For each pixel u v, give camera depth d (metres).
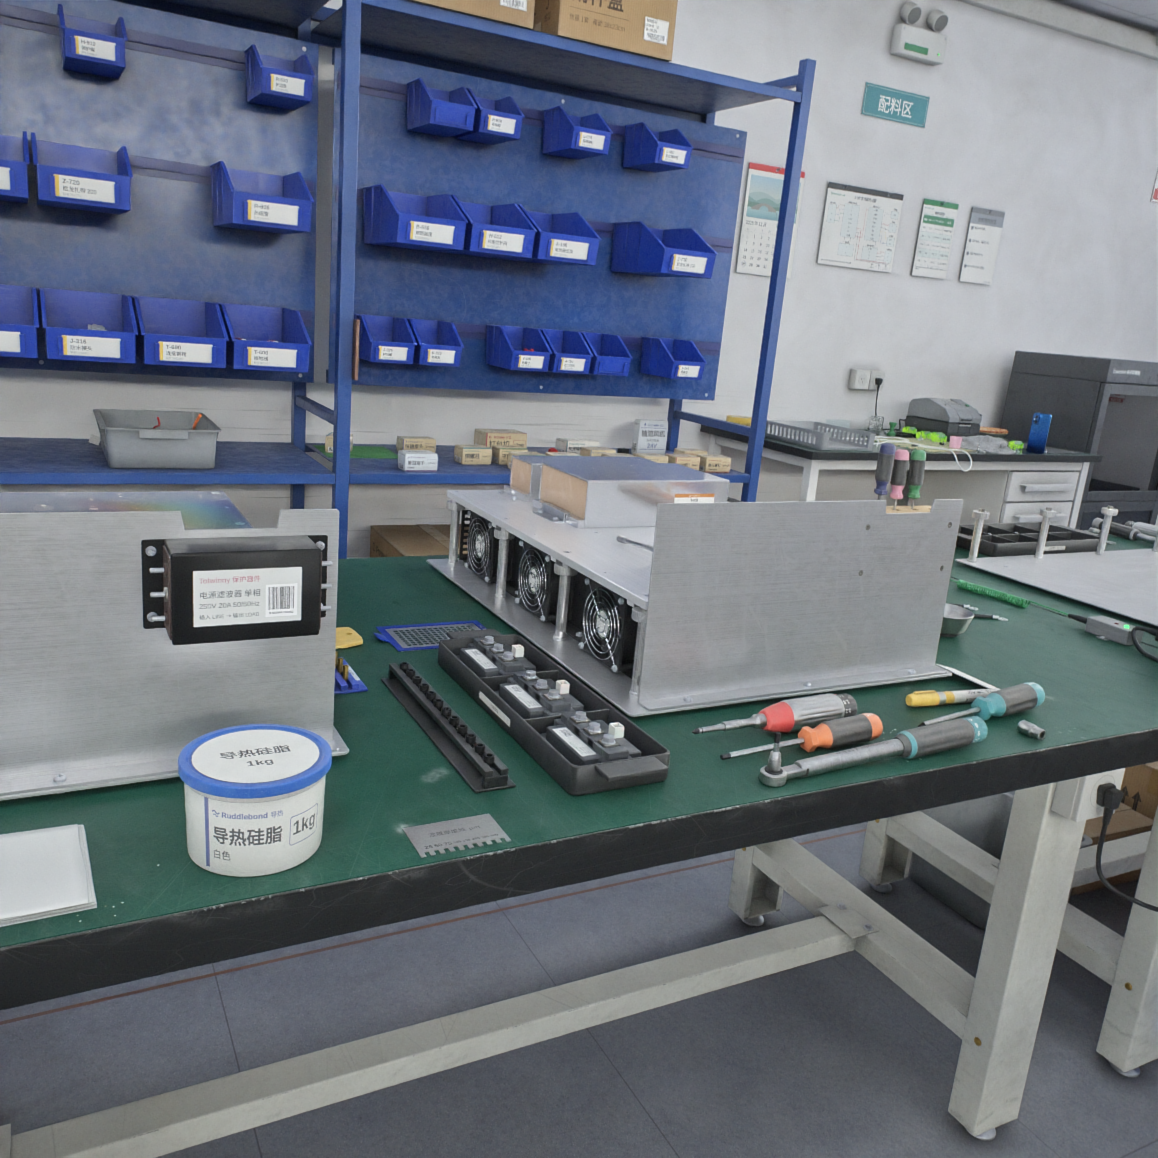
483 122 2.867
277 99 2.669
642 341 3.522
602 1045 1.731
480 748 0.916
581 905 2.127
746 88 3.164
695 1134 1.564
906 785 1.006
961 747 1.082
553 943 1.993
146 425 3.007
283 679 0.898
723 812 0.898
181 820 0.800
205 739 0.775
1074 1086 1.744
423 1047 1.415
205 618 0.804
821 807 0.956
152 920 0.677
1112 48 4.683
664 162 3.165
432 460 3.045
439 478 3.033
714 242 3.557
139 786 0.846
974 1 4.203
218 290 2.859
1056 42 4.518
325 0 2.702
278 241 2.898
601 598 1.201
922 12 4.146
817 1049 1.770
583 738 0.952
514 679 1.088
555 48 2.861
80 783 0.819
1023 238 4.747
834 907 1.841
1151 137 4.960
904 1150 1.572
